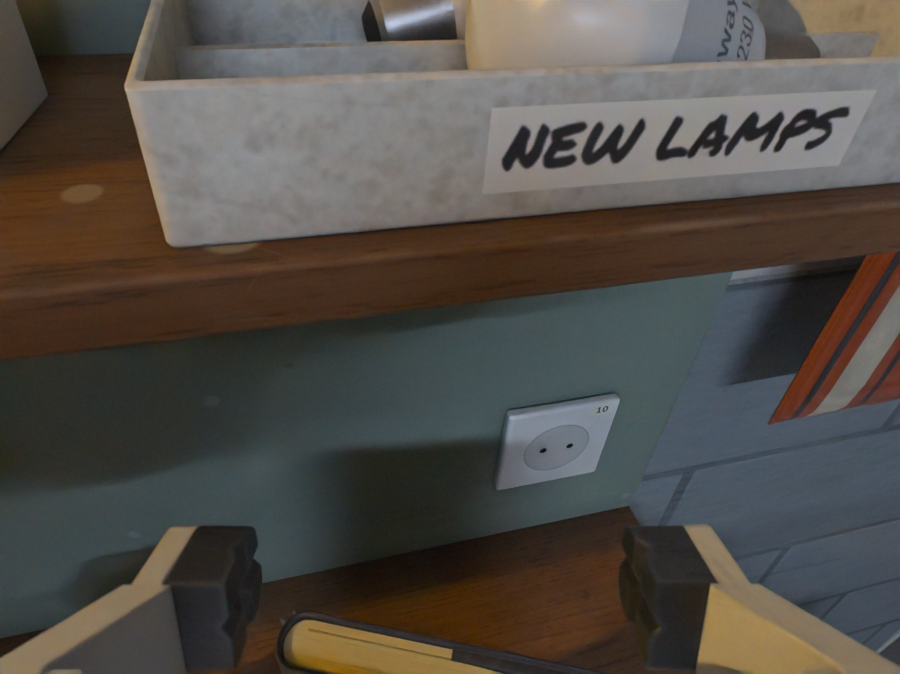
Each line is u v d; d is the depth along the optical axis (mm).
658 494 610
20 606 427
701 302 403
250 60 172
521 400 421
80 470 359
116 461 362
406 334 356
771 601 92
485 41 147
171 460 373
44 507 371
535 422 426
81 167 159
